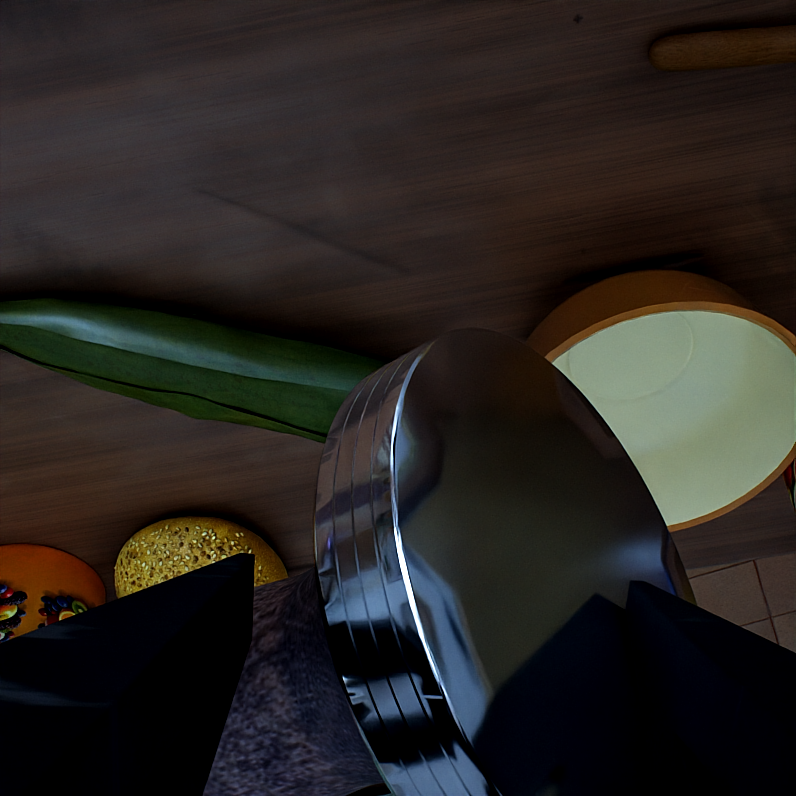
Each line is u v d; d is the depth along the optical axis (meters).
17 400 0.414
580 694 0.100
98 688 0.076
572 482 0.117
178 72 0.331
